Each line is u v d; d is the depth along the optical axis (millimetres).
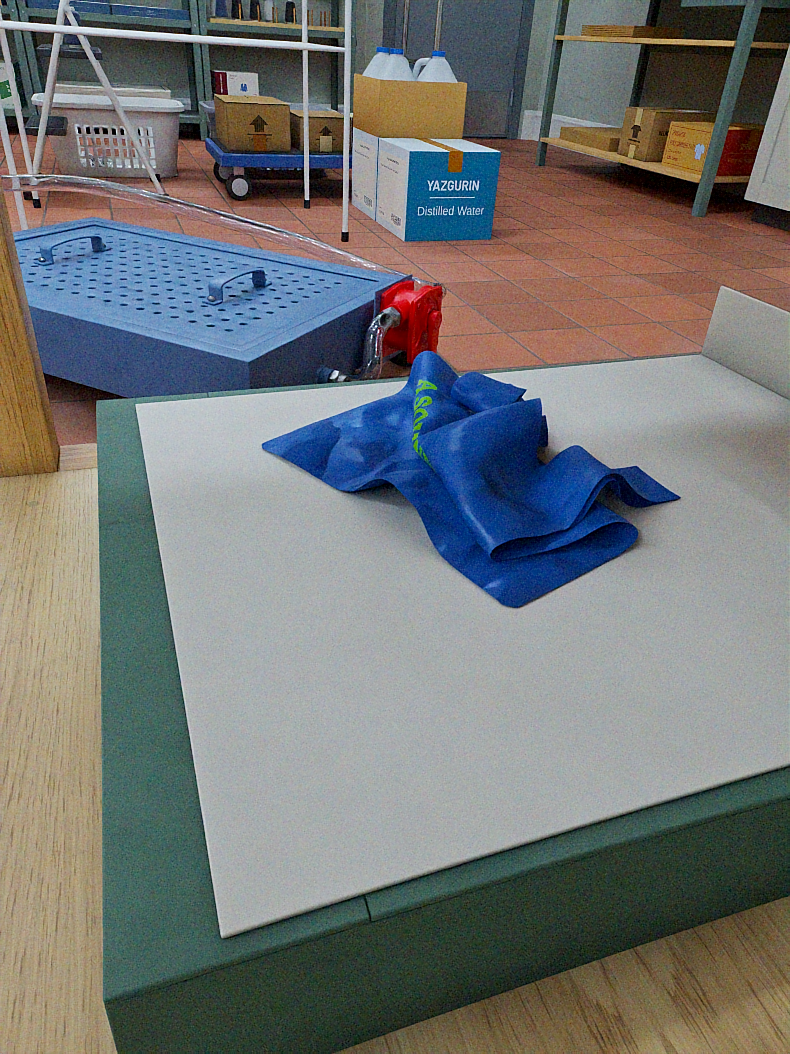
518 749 343
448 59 4942
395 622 413
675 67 3996
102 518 490
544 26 5027
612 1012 344
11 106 4033
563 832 311
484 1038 333
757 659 404
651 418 664
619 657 399
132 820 307
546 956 342
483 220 2555
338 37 4297
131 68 4430
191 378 1097
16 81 3985
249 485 530
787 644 416
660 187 3771
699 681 387
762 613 438
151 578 440
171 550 459
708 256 2539
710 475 579
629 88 4356
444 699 367
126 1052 271
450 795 321
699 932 377
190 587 430
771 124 2887
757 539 505
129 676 373
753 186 2998
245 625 405
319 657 387
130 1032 266
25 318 656
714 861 347
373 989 307
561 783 329
